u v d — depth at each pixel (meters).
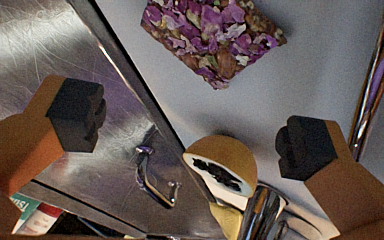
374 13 0.086
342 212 0.081
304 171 0.086
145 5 0.140
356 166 0.077
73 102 0.072
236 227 0.441
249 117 0.177
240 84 0.152
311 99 0.132
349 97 0.119
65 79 0.077
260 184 0.271
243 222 0.265
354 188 0.075
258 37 0.104
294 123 0.087
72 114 0.070
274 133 0.177
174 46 0.138
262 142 0.198
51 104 0.071
